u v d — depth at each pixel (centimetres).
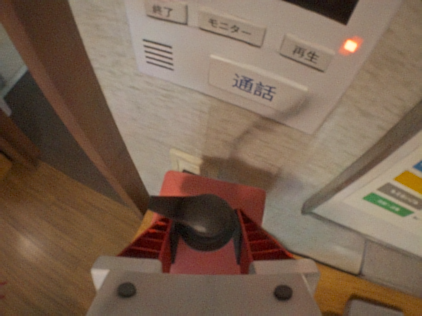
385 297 47.6
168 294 7.5
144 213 64.9
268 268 9.8
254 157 27.4
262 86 14.5
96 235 128.6
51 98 23.5
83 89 24.9
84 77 24.2
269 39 11.9
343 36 9.9
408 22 9.3
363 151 19.0
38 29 15.8
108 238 128.3
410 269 27.7
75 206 134.6
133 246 12.2
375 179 19.2
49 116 159.8
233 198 18.1
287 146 23.2
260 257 11.6
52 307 109.7
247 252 11.7
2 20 14.3
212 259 16.3
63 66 20.6
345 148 19.8
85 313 110.5
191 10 12.2
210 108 23.3
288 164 25.7
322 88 13.1
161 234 13.4
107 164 36.8
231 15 11.4
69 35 19.4
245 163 29.4
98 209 134.7
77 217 132.0
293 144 22.6
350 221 27.9
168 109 26.3
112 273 8.3
